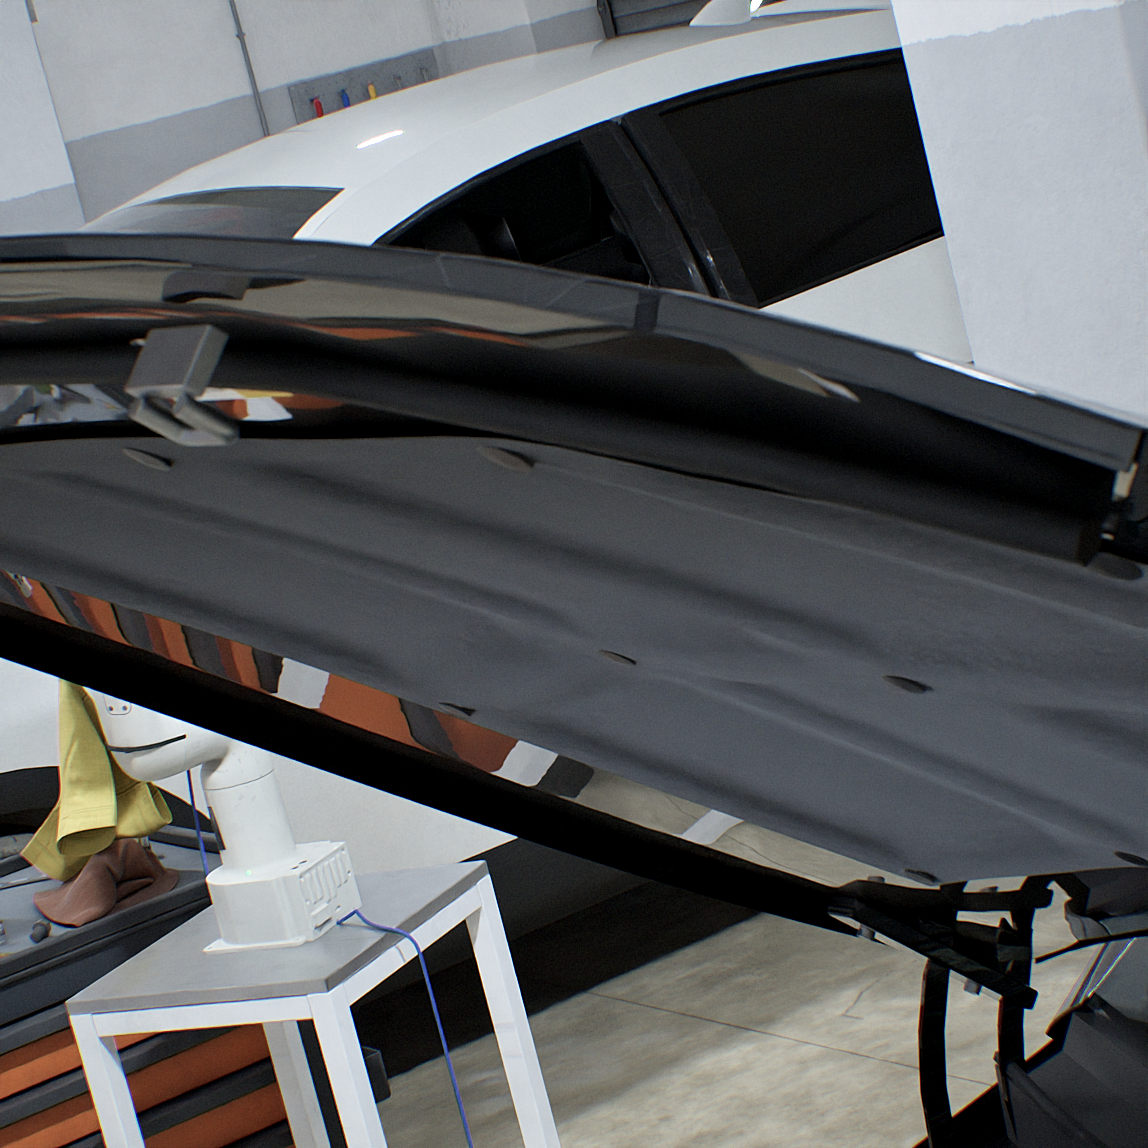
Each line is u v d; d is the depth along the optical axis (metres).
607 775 2.247
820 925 2.561
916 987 6.022
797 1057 5.818
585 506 1.350
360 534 1.627
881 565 1.357
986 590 1.368
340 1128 4.076
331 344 1.075
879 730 1.917
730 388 0.955
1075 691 1.508
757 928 6.606
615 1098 5.845
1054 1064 2.645
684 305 0.926
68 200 8.508
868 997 6.034
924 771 1.991
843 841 2.302
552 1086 5.990
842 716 1.904
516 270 0.961
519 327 0.982
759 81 6.572
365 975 3.561
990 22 4.770
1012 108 4.786
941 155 4.945
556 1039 6.244
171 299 1.083
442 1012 6.584
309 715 2.242
